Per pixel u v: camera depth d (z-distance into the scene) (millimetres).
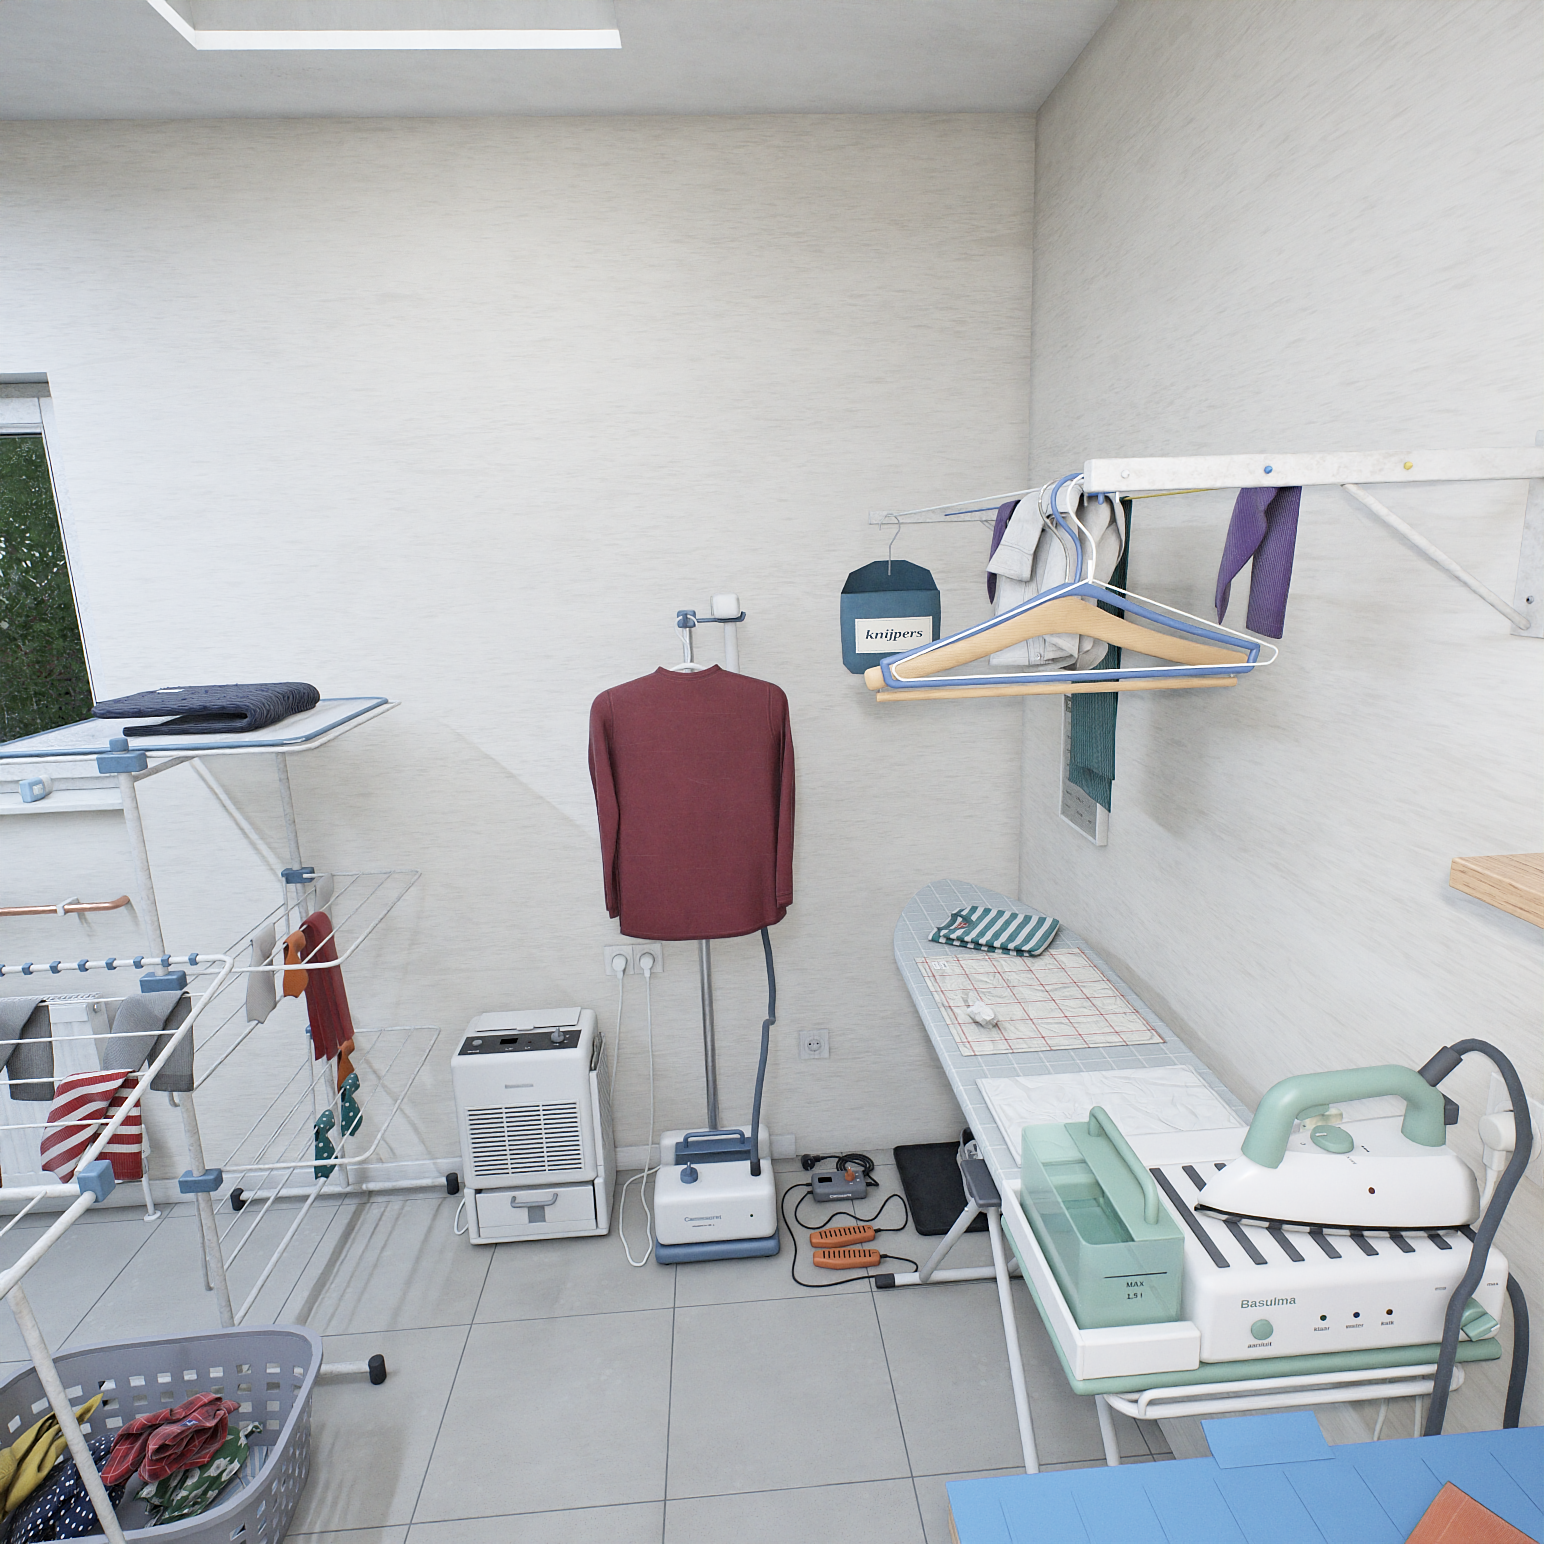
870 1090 2665
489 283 2158
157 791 2351
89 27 1691
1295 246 1249
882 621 1957
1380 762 1135
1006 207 2198
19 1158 2431
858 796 2478
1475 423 971
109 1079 1368
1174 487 854
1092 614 1019
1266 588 1093
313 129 2069
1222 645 1475
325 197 2098
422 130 2083
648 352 2212
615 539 2297
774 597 2353
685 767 2215
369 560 2269
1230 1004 1502
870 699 2425
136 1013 1533
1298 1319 887
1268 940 1388
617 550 2303
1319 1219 925
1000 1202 1240
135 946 2432
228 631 2282
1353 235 1138
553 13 1803
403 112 2054
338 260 2127
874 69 1938
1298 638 1282
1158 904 1736
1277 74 1269
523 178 2117
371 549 2264
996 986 1686
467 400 2208
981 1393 1922
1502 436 939
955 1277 2202
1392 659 1106
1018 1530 758
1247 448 1381
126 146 2052
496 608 2313
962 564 2367
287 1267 2330
